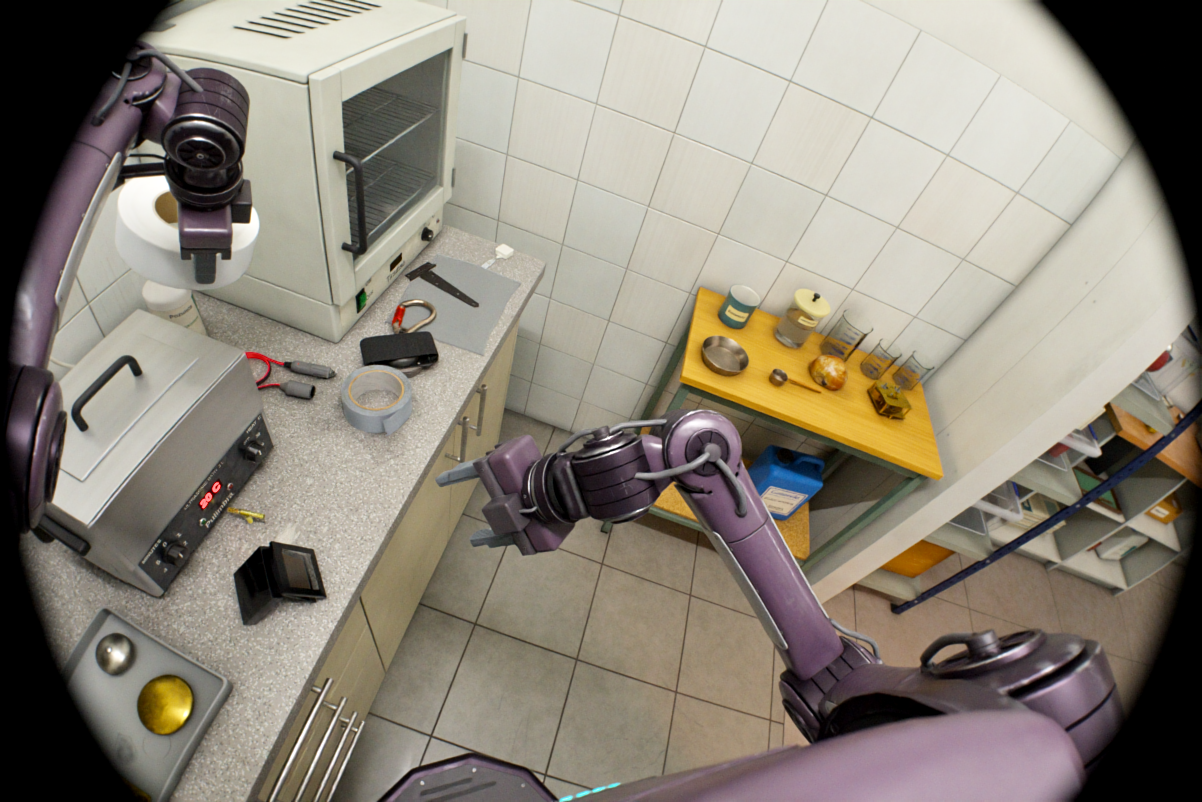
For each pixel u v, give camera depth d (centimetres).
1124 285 91.3
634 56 111.1
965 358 138.6
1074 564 229.7
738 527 44.6
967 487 126.8
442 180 107.4
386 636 115.2
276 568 61.0
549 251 153.2
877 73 101.5
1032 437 110.6
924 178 114.0
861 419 130.9
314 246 77.4
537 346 181.6
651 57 110.5
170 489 56.0
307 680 60.5
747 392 125.5
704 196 130.9
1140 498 195.7
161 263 50.7
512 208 145.8
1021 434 110.9
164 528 56.8
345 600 67.3
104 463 48.6
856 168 116.8
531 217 146.5
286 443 78.7
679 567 186.6
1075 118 94.5
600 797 16.6
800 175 121.3
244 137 38.8
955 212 117.4
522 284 117.3
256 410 68.8
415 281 108.6
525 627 159.7
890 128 108.6
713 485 44.0
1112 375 94.1
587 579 174.7
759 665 171.3
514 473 48.7
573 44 112.0
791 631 45.4
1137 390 112.8
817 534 186.8
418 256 114.0
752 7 98.8
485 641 154.0
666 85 114.1
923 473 127.2
